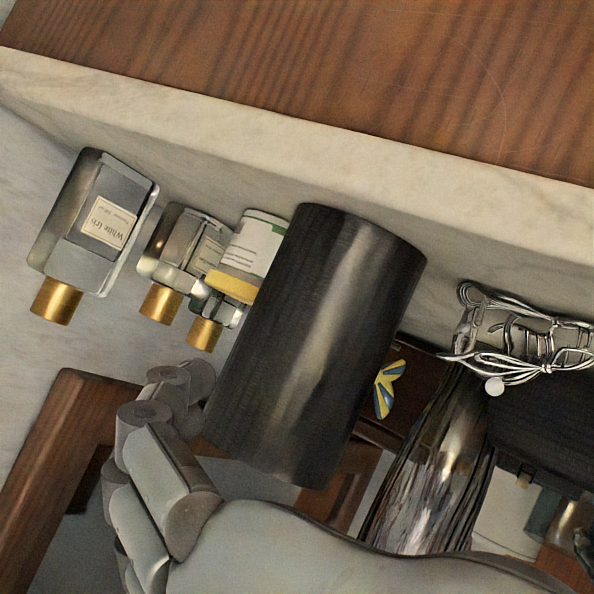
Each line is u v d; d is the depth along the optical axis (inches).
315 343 11.67
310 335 11.69
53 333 22.84
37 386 23.01
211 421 12.06
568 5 10.61
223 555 6.18
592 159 9.76
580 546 29.13
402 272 12.16
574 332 13.36
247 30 13.45
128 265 24.67
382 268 11.93
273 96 12.67
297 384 11.60
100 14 15.62
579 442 15.79
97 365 25.03
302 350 11.67
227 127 12.21
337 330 11.73
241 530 6.23
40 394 23.24
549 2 10.77
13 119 19.15
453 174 10.03
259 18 13.41
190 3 14.40
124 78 13.84
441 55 11.35
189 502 6.69
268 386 11.66
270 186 12.83
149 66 14.39
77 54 15.56
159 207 25.00
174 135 12.78
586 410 15.94
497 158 10.39
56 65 14.90
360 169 10.75
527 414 16.84
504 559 5.64
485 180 9.78
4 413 22.24
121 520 7.94
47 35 16.27
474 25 11.24
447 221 9.98
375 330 12.04
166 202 21.99
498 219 9.53
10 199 19.88
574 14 10.53
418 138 11.08
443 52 11.35
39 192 20.61
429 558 5.78
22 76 15.30
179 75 13.92
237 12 13.72
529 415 16.80
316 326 11.71
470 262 11.61
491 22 11.12
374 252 11.87
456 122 10.87
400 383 27.51
